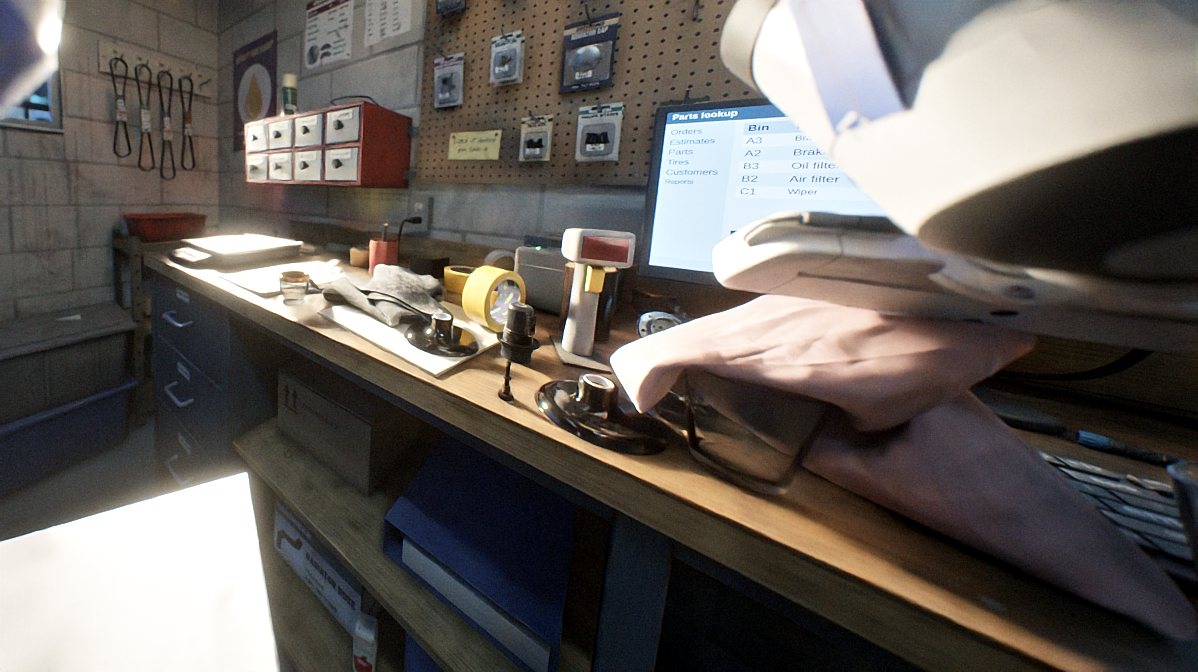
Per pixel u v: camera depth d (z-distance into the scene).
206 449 0.926
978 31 0.116
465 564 0.514
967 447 0.224
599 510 0.323
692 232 0.553
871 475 0.245
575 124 0.813
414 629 0.488
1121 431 0.367
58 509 1.158
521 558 0.525
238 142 1.900
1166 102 0.090
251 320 0.735
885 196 0.140
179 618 0.214
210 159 2.044
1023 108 0.106
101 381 1.370
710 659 0.721
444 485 0.653
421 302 0.592
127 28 1.665
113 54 1.617
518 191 0.930
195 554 0.251
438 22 1.035
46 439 1.258
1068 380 0.422
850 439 0.268
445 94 0.981
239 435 0.854
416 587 0.539
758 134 0.513
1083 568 0.199
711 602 0.715
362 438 0.695
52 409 1.266
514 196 0.938
